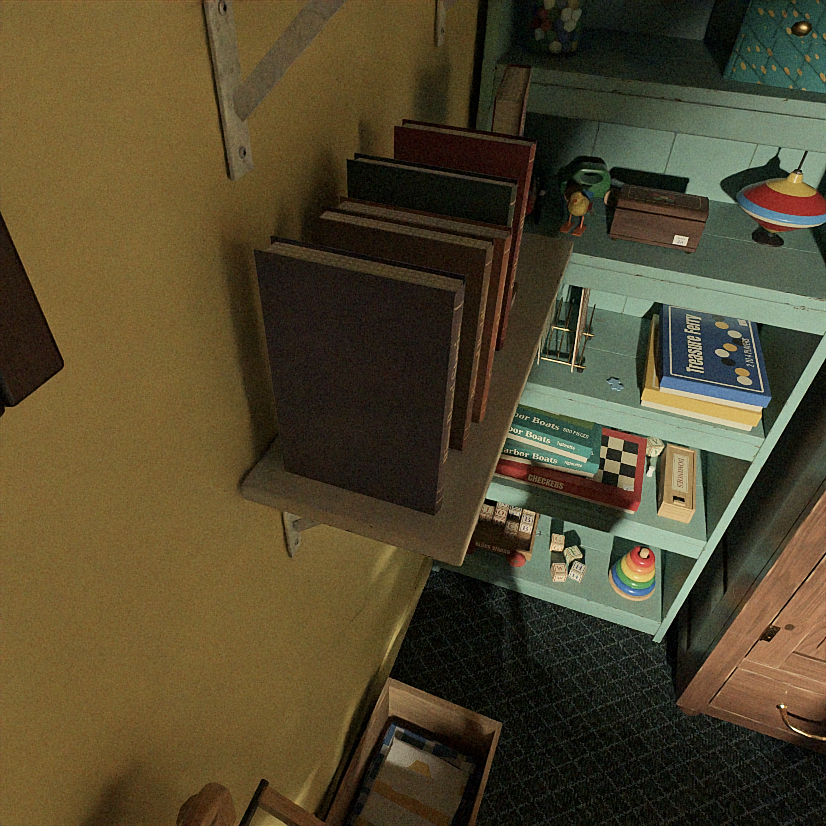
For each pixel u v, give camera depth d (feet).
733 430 3.728
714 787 4.381
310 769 3.409
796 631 3.723
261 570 2.094
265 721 2.512
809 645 3.792
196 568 1.676
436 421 1.479
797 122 2.684
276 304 1.423
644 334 4.459
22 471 1.042
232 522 1.808
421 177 1.637
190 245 1.312
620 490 4.464
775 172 3.770
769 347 4.070
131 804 1.660
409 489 1.666
